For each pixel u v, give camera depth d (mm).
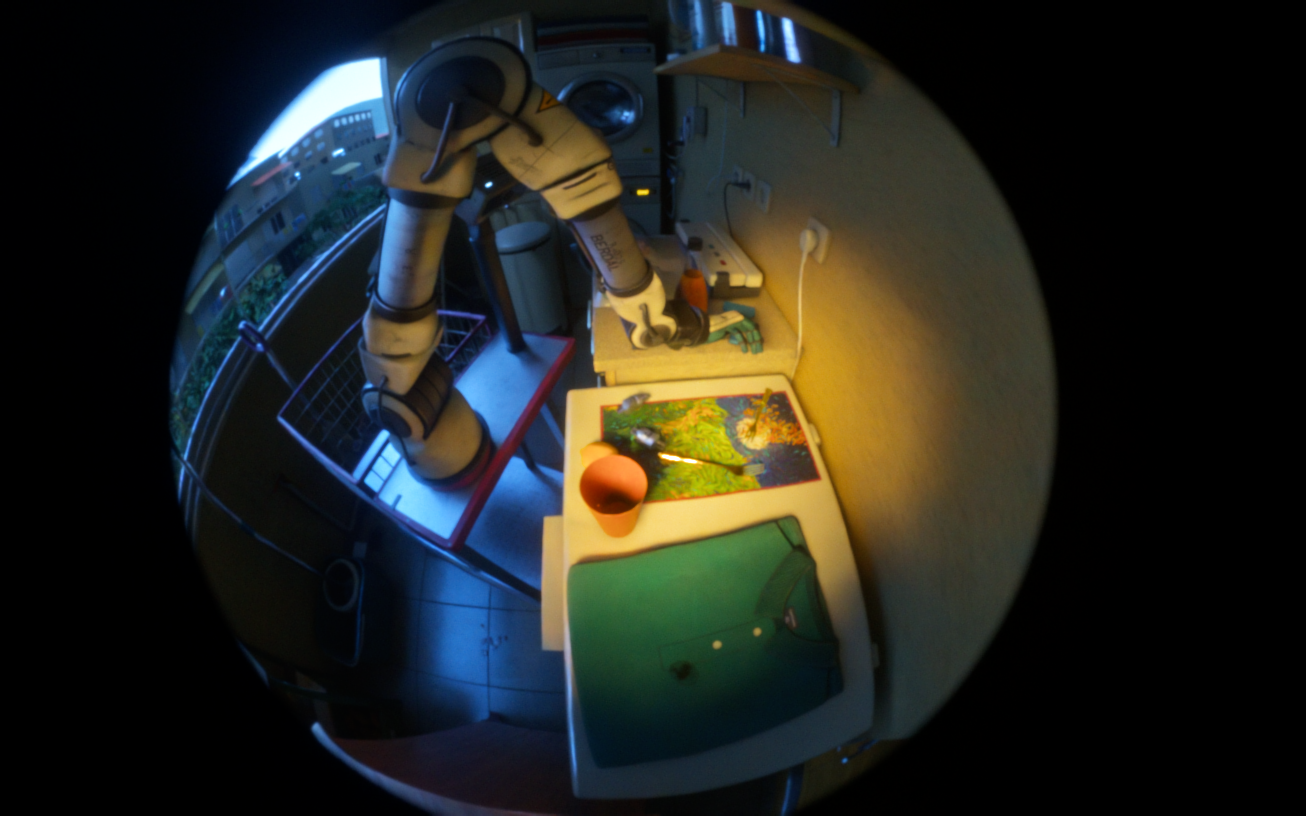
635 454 602
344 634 961
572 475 584
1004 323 176
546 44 992
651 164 1584
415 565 1276
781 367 751
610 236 325
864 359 495
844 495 576
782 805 427
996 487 200
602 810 241
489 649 1059
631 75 1158
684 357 713
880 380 456
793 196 613
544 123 199
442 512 534
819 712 289
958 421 282
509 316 703
